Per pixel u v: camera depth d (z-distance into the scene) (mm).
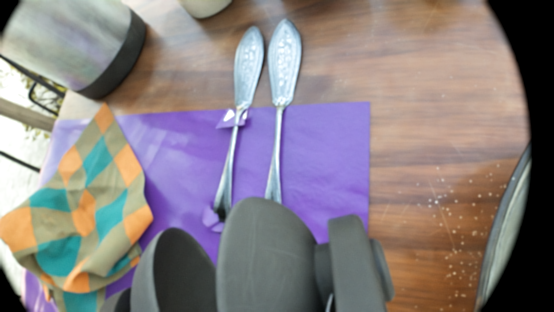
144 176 250
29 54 234
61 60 257
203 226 204
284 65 211
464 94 149
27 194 1834
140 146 266
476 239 125
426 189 145
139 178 249
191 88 259
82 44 258
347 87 187
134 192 237
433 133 152
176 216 219
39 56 241
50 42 235
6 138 2507
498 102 138
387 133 165
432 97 158
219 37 264
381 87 175
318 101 194
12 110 665
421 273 133
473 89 147
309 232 51
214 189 210
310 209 172
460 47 158
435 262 132
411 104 163
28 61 244
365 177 163
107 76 301
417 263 136
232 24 261
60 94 804
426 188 146
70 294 235
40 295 281
